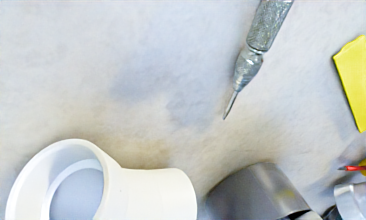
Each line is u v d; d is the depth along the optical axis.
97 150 0.143
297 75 0.203
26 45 0.117
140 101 0.162
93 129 0.163
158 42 0.140
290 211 0.234
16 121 0.140
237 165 0.260
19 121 0.140
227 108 0.188
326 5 0.167
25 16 0.110
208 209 0.274
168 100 0.170
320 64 0.204
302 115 0.244
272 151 0.268
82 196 0.182
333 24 0.181
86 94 0.145
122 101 0.157
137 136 0.181
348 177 0.420
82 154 0.160
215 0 0.137
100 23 0.123
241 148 0.242
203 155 0.226
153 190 0.174
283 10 0.134
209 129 0.206
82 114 0.152
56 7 0.112
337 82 0.230
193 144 0.211
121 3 0.121
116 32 0.128
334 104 0.253
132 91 0.155
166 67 0.153
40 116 0.143
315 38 0.183
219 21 0.146
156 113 0.174
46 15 0.112
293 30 0.171
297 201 0.244
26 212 0.150
